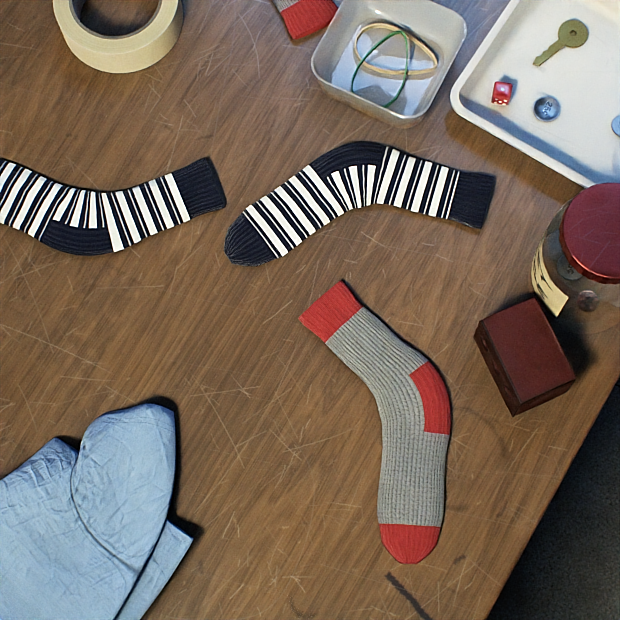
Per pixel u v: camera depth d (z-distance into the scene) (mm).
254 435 1094
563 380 1051
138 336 1119
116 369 1111
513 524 1070
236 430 1095
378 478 1082
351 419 1096
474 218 1134
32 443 1095
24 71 1189
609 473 1839
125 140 1169
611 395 1870
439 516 1065
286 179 1156
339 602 1055
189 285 1131
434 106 1173
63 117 1176
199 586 1060
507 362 1055
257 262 1129
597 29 1188
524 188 1150
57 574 1030
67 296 1130
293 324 1120
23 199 1144
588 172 1150
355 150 1151
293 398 1102
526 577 1802
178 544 1043
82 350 1116
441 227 1142
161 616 1054
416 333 1116
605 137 1159
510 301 1122
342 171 1146
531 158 1158
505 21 1164
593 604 1790
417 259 1134
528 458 1085
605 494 1831
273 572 1063
